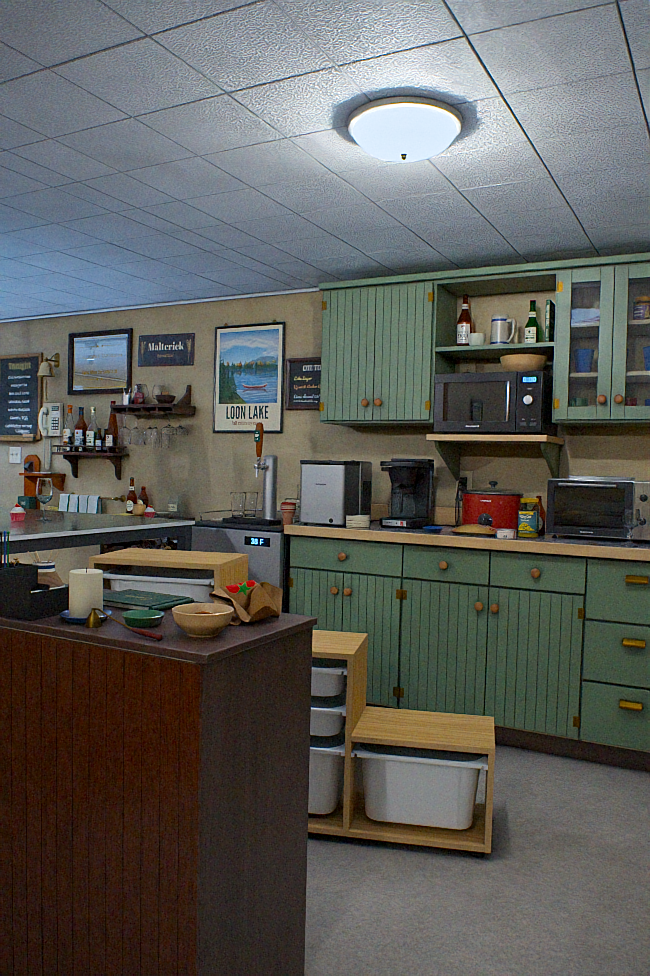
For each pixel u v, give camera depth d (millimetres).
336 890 2164
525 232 3210
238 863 1515
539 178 2605
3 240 3506
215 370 4652
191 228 3278
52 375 5184
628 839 2498
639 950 1903
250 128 2271
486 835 2346
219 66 1910
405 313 3732
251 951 1570
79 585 1614
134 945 1470
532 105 2074
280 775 1648
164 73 1948
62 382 5271
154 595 1889
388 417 3787
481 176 2603
